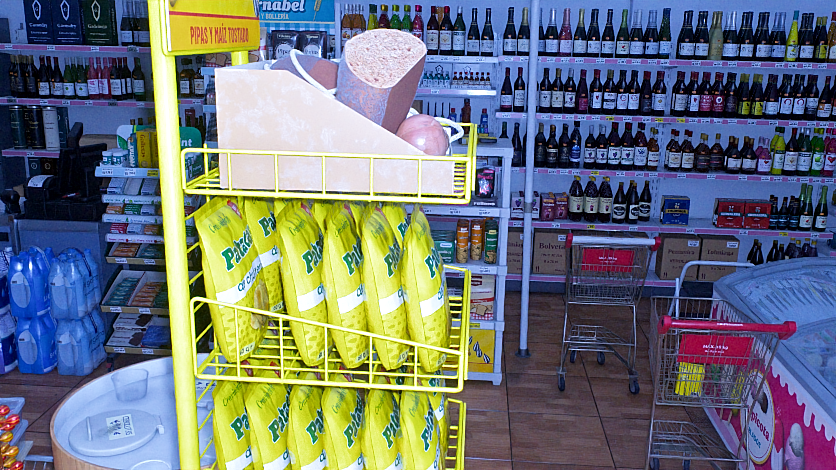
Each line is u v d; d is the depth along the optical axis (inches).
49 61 216.28
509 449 134.85
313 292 36.02
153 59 33.18
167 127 33.86
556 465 130.16
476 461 130.86
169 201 34.73
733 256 210.27
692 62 197.41
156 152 153.40
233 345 36.55
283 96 33.24
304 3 145.15
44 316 160.01
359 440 39.02
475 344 157.08
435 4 213.71
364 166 33.97
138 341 160.16
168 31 31.95
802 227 206.41
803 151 202.45
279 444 38.66
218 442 38.12
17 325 158.01
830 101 198.35
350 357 36.24
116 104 211.78
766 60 196.94
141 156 153.35
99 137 219.42
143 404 75.58
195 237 157.68
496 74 212.35
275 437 38.60
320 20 145.74
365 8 215.47
